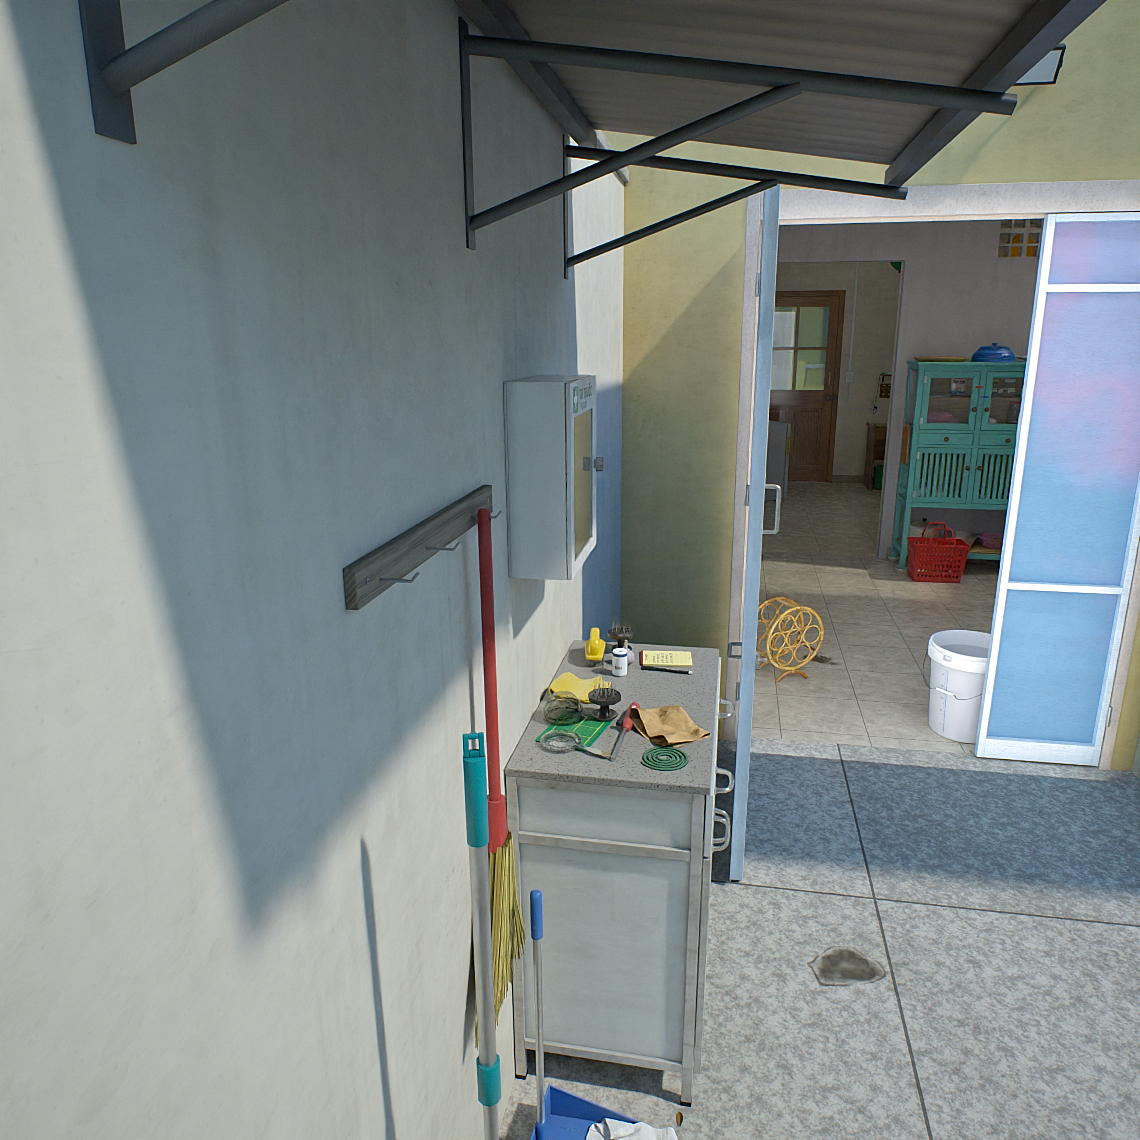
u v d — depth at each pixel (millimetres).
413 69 1168
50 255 566
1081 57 2868
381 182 1083
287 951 928
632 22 1375
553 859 1889
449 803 1473
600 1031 1992
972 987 2342
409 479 1226
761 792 3369
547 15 1399
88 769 622
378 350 1099
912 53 1312
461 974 1587
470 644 1556
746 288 3283
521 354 1830
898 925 2597
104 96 599
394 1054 1261
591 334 2693
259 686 851
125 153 630
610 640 3461
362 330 1049
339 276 982
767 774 3507
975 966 2421
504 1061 1957
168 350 691
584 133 2047
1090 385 3165
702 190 3224
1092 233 3031
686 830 1802
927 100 1251
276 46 826
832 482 10334
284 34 839
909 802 3283
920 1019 2235
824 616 5457
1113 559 3312
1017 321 6184
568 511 1738
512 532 1774
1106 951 2468
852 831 3096
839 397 10062
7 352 536
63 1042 606
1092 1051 2120
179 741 727
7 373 536
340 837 1050
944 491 6215
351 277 1013
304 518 927
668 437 3502
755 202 3195
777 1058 2120
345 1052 1088
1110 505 3262
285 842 915
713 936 2561
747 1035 2193
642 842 1831
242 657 819
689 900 1836
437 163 1278
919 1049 2139
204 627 756
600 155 2143
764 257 2281
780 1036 2188
